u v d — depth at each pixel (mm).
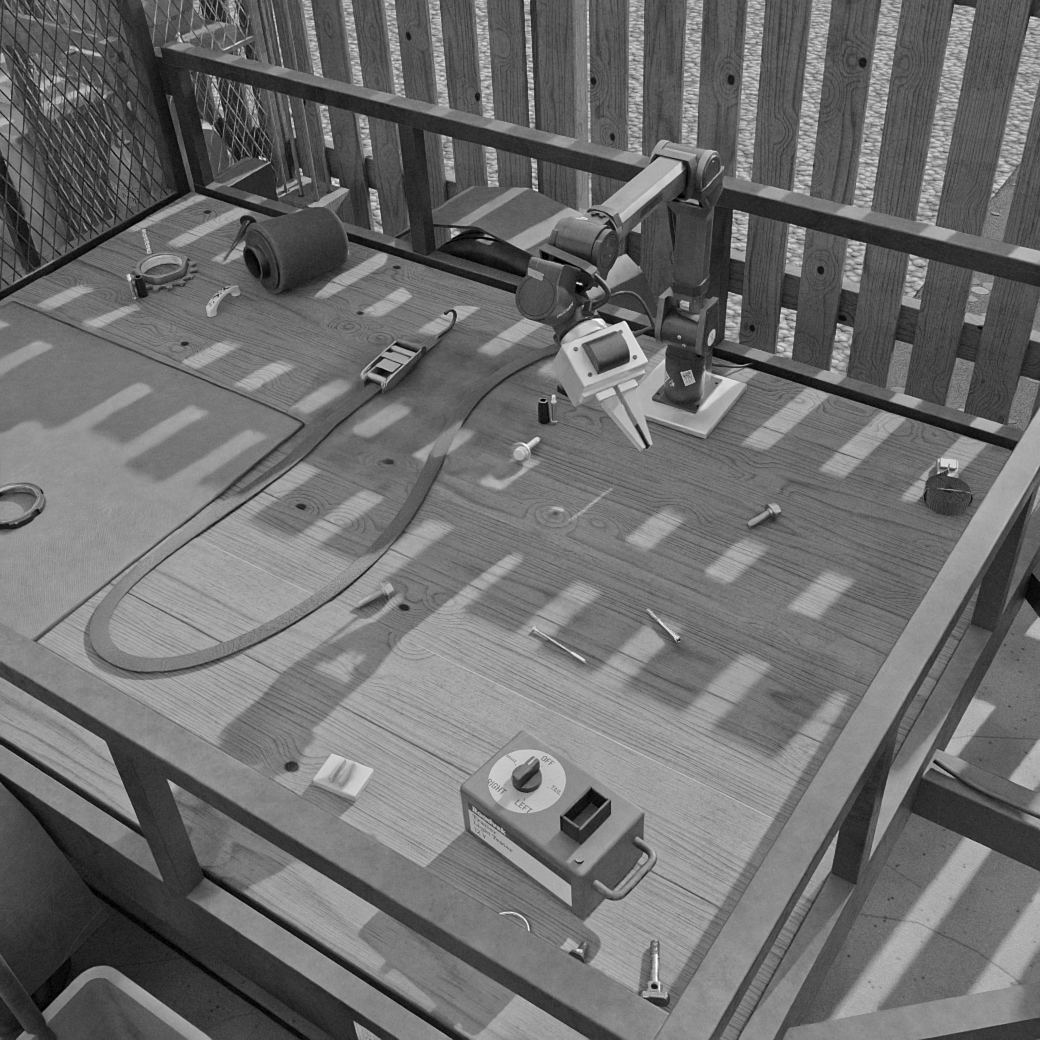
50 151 3176
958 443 1945
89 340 2279
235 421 2070
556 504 1884
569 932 1358
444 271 2428
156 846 1352
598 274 1552
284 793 1137
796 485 1892
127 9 2453
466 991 1315
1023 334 2437
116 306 2371
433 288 2364
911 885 1945
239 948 1397
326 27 3000
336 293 2371
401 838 1458
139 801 1297
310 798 1506
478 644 1682
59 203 3254
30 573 1820
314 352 2227
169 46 2517
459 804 1489
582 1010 970
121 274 2465
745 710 1576
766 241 2645
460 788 1405
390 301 2339
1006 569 1566
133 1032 1436
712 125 2560
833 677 1607
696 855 1420
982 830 1521
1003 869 1958
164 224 2606
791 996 1280
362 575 1793
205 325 2311
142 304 2377
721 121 2543
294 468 1981
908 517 1826
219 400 2118
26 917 1532
